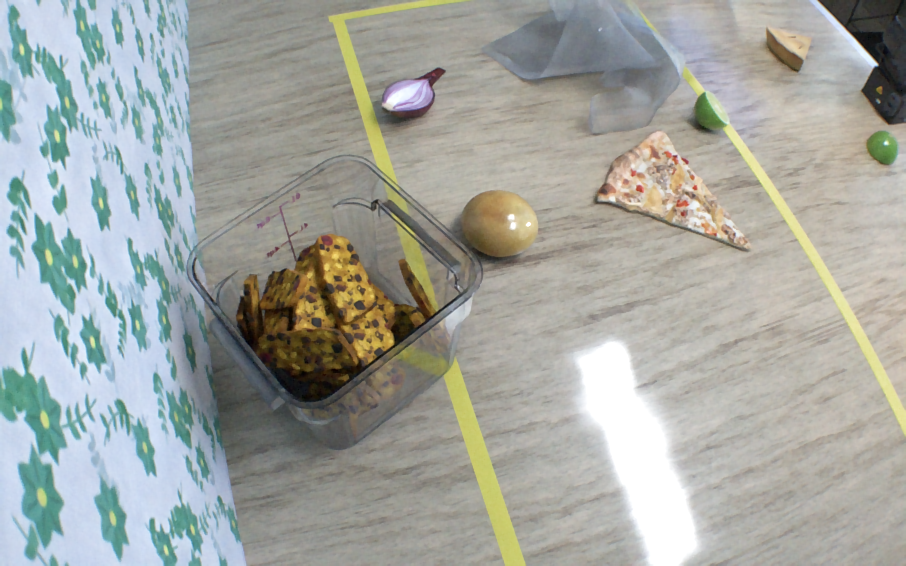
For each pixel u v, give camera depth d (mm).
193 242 832
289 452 714
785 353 783
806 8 1228
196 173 930
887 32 948
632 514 679
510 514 681
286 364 655
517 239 823
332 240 694
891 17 2107
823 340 793
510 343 790
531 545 662
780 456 709
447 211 894
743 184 934
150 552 386
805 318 811
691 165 950
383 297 712
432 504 686
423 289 742
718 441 722
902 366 770
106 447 369
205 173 930
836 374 766
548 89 1030
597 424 736
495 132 975
